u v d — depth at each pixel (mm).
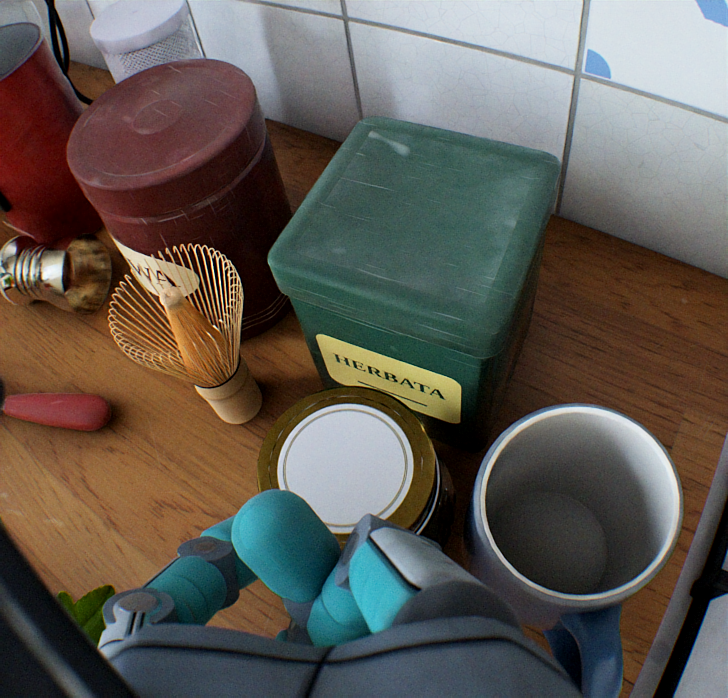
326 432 227
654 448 199
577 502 272
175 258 295
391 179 256
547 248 379
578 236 382
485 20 319
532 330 343
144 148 274
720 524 289
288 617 258
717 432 288
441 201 245
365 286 221
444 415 275
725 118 279
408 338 233
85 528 293
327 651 66
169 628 66
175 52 370
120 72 368
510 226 233
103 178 263
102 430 331
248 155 283
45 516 298
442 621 68
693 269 355
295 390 337
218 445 319
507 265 220
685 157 308
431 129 272
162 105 293
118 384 350
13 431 335
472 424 271
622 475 237
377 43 374
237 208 291
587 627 173
